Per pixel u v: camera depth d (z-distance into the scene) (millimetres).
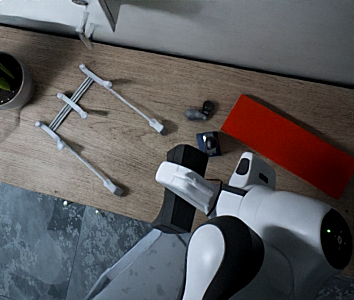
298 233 594
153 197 1176
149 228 1903
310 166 1096
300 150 1109
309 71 1139
